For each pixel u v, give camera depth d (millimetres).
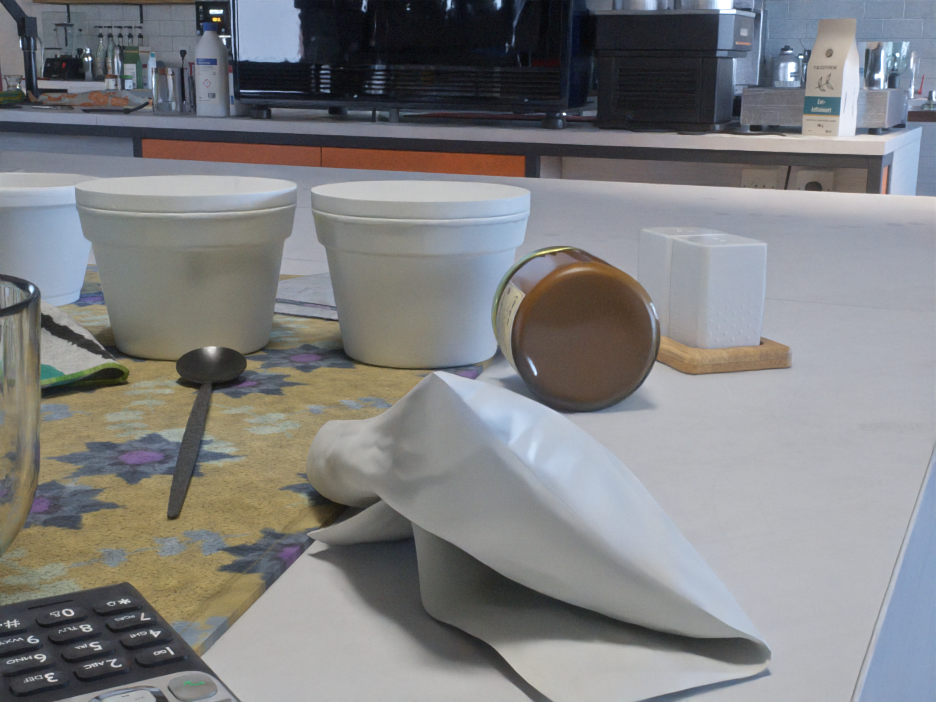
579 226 1291
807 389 648
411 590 395
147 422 561
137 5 8946
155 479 485
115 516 445
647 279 737
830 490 494
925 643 623
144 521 441
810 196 1616
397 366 663
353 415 575
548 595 356
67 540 423
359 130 3350
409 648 356
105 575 395
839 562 423
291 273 982
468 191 678
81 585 387
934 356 726
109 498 463
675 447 546
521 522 336
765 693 334
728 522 458
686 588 343
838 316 839
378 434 367
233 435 543
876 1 7011
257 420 566
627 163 3287
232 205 649
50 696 272
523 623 354
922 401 628
